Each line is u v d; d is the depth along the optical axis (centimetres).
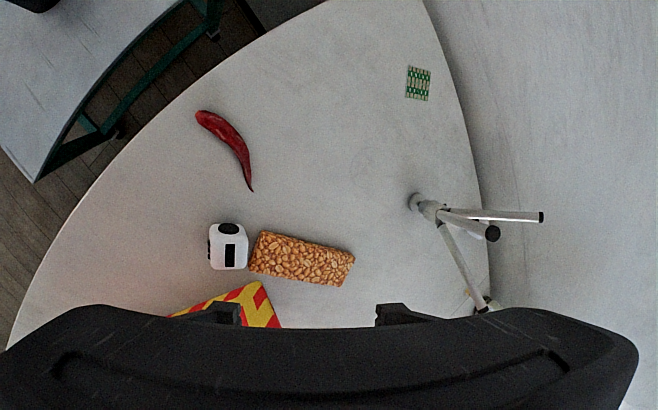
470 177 37.7
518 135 29.6
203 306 24.5
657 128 10.6
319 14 19.7
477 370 5.7
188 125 18.8
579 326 5.8
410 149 30.1
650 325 17.7
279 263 26.1
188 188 20.7
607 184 20.1
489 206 46.3
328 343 7.6
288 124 22.7
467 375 5.6
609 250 23.6
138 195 18.7
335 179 27.0
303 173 25.2
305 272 28.0
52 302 16.2
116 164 16.8
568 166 24.7
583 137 20.4
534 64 20.6
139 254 20.3
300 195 25.9
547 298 44.6
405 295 41.3
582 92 17.3
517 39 20.2
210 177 21.3
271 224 25.7
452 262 44.5
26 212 54.1
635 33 8.0
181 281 23.3
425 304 45.9
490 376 5.5
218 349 6.6
